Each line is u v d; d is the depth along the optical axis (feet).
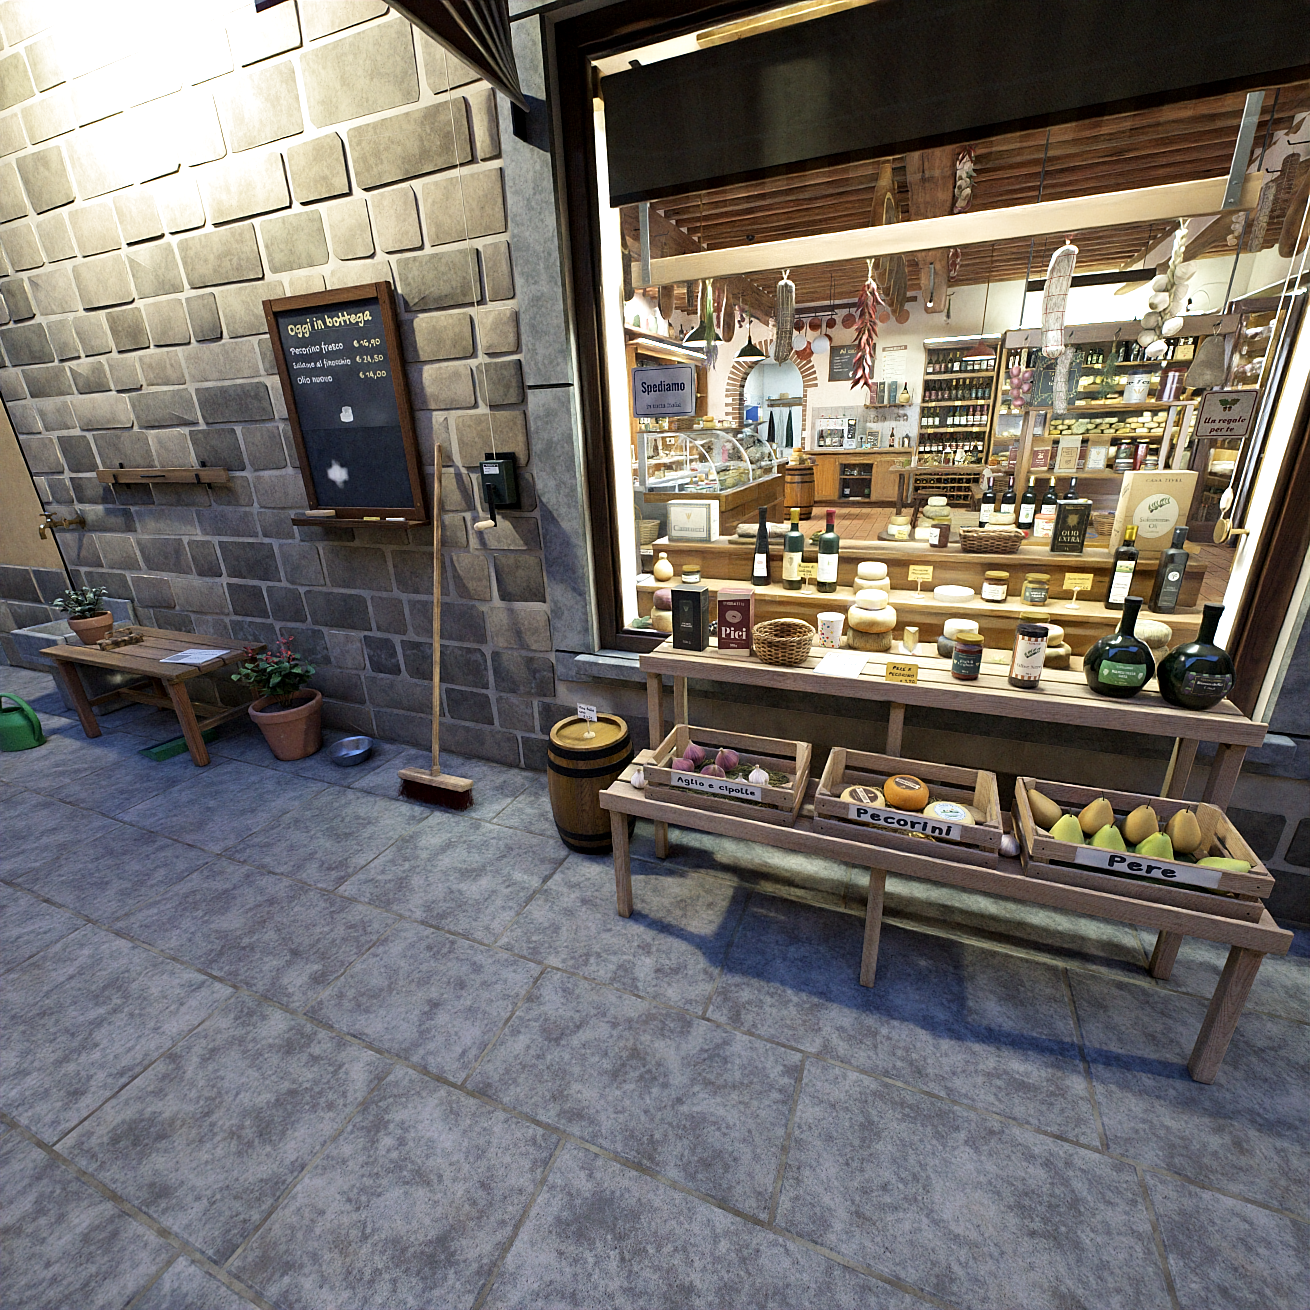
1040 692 4.821
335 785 8.187
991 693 4.653
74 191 8.001
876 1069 4.344
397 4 4.055
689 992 4.991
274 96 6.464
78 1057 4.629
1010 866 4.297
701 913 5.796
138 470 9.199
